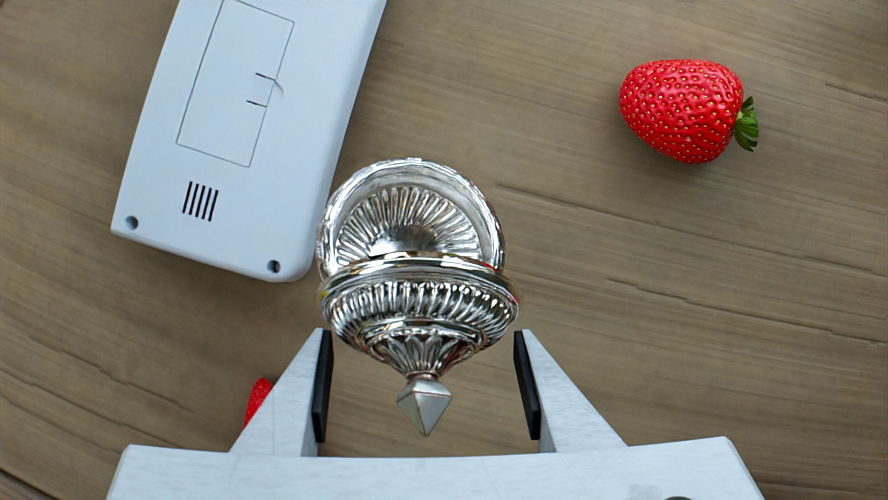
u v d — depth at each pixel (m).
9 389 0.211
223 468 0.085
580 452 0.109
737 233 0.318
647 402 0.291
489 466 0.102
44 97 0.244
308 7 0.263
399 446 0.260
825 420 0.309
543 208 0.298
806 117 0.338
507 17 0.312
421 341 0.150
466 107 0.299
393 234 0.214
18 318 0.221
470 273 0.152
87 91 0.252
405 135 0.289
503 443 0.272
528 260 0.292
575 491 0.100
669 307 0.303
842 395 0.313
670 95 0.294
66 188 0.240
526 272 0.291
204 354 0.246
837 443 0.308
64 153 0.243
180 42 0.232
